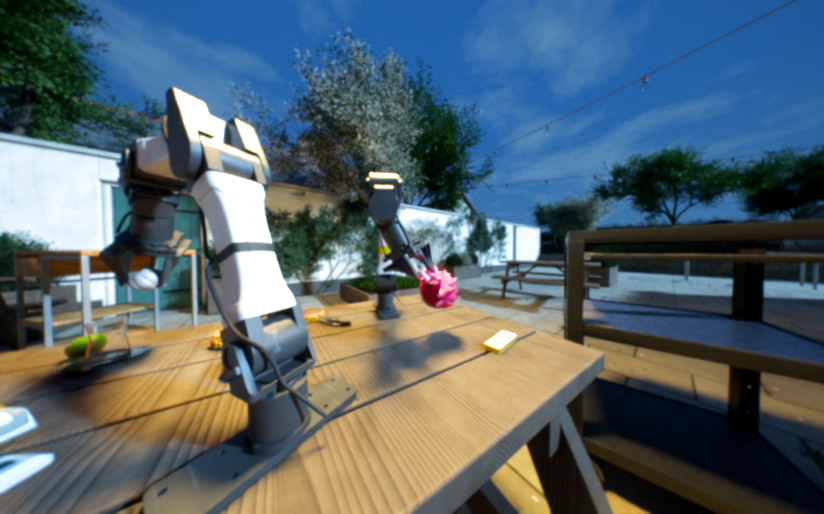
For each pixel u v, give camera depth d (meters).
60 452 0.222
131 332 1.692
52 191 2.444
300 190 4.097
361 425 0.255
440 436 0.240
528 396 0.306
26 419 0.197
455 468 0.205
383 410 0.279
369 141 2.935
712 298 3.861
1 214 2.259
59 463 0.210
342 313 0.712
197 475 0.190
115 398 0.303
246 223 0.253
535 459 0.383
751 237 0.555
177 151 0.244
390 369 0.376
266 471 0.201
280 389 0.223
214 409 0.281
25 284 1.445
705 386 1.368
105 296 2.715
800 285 5.134
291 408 0.225
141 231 0.389
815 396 1.272
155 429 0.250
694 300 3.718
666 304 3.440
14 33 2.718
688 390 1.329
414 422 0.260
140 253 0.388
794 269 6.082
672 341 0.645
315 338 0.509
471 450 0.223
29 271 1.343
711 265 7.229
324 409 0.269
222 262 0.246
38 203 2.391
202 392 0.315
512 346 0.465
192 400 0.301
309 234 4.069
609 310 0.975
